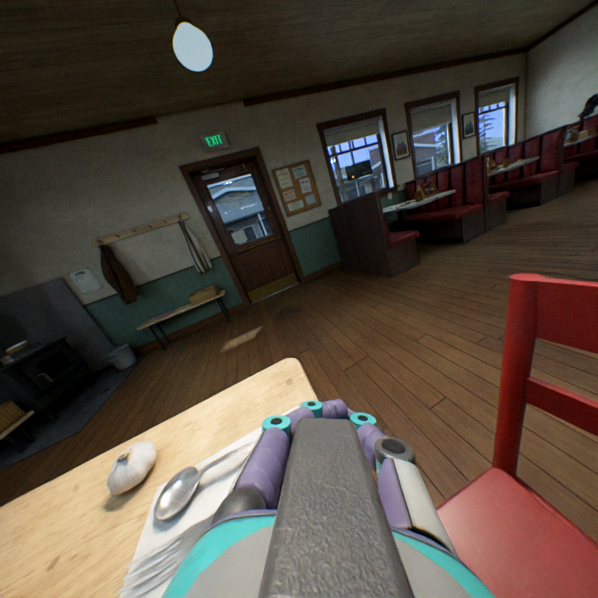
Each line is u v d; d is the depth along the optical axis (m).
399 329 1.426
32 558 0.210
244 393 0.334
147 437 0.315
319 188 3.021
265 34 1.759
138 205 2.356
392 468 0.073
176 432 0.304
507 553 0.269
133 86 1.802
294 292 3.011
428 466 0.699
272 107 2.593
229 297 2.924
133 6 1.281
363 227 2.419
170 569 0.166
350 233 2.754
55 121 1.870
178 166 2.402
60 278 2.241
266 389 0.326
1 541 0.237
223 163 2.551
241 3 1.470
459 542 0.289
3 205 2.005
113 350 2.431
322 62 2.316
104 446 1.318
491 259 1.931
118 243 2.370
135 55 1.562
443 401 0.880
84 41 1.367
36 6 1.138
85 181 2.164
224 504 0.052
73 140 2.069
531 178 2.907
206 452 0.256
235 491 0.055
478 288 1.567
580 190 2.998
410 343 1.265
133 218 2.366
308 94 2.699
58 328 2.328
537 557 0.260
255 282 3.148
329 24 1.880
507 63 3.676
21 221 2.070
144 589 0.157
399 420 0.868
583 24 3.172
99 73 1.598
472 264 1.965
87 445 1.383
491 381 0.891
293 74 2.341
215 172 2.614
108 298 2.450
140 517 0.212
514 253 1.891
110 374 2.410
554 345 0.949
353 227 2.623
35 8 1.144
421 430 0.806
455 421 0.796
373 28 2.100
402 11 2.020
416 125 3.407
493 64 3.579
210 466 0.218
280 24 1.720
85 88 1.673
